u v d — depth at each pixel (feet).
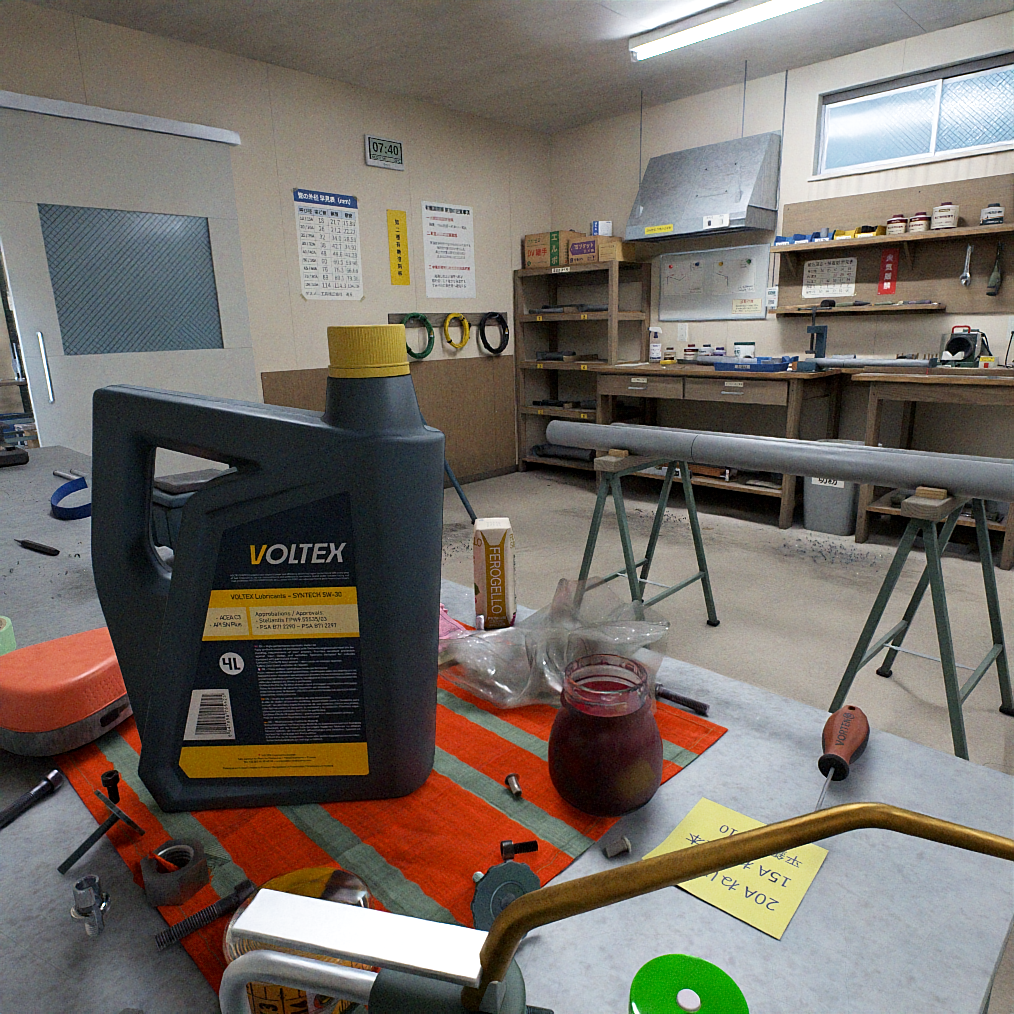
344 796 1.449
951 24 11.386
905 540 5.728
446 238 15.574
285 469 1.273
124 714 1.715
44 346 10.310
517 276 17.055
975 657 7.888
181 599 1.324
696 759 1.575
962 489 5.575
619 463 7.582
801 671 7.683
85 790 1.519
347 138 13.525
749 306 14.686
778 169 13.753
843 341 13.573
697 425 16.116
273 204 12.706
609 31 11.296
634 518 13.781
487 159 16.054
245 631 1.358
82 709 1.611
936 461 5.715
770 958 1.082
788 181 13.690
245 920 0.669
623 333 17.010
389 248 14.573
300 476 1.278
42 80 10.047
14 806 1.441
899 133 12.482
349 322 14.194
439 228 15.396
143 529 1.367
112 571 1.354
